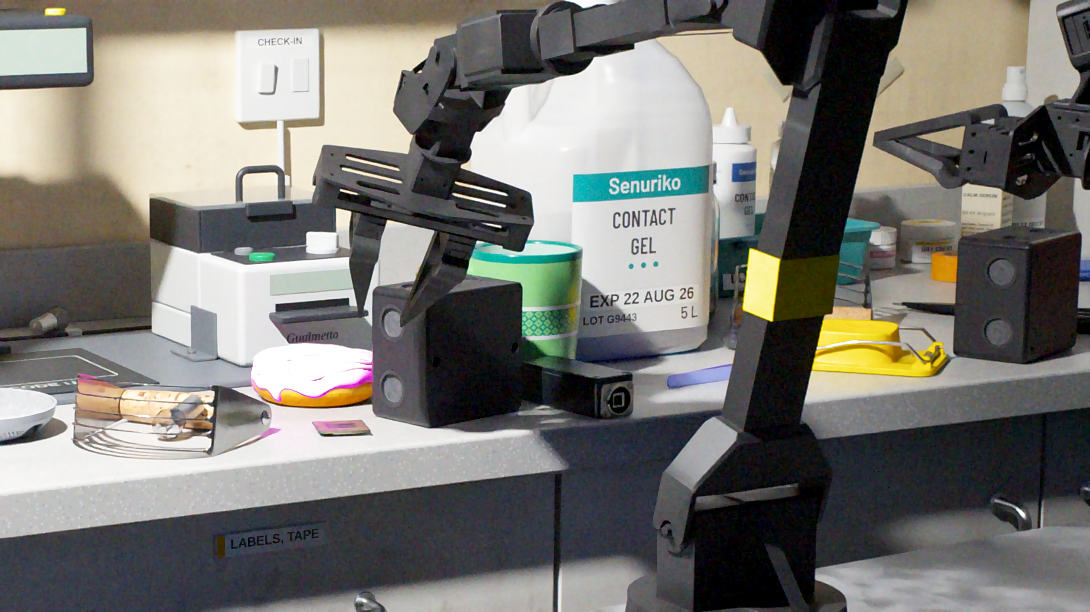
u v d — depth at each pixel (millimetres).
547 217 2027
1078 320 2188
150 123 2300
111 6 2264
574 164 2011
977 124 1715
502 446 1790
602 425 1824
